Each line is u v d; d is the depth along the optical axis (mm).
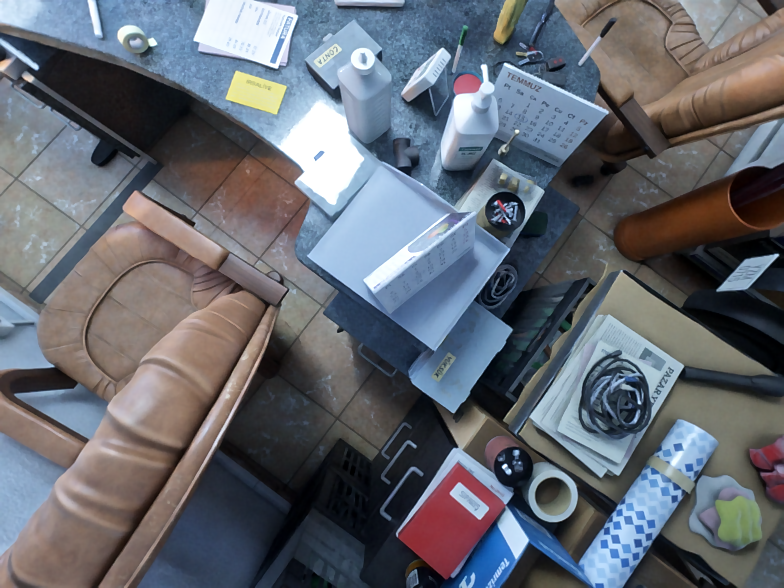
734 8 1801
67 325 1095
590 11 1258
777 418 847
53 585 374
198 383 451
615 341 810
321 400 1561
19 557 371
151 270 1136
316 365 1572
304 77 913
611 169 1621
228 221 1605
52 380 1101
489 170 867
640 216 1527
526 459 780
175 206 1600
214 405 448
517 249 1086
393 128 913
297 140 899
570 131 818
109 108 1305
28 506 852
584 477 817
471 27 944
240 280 977
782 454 801
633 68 1262
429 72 795
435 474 840
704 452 756
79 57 1131
